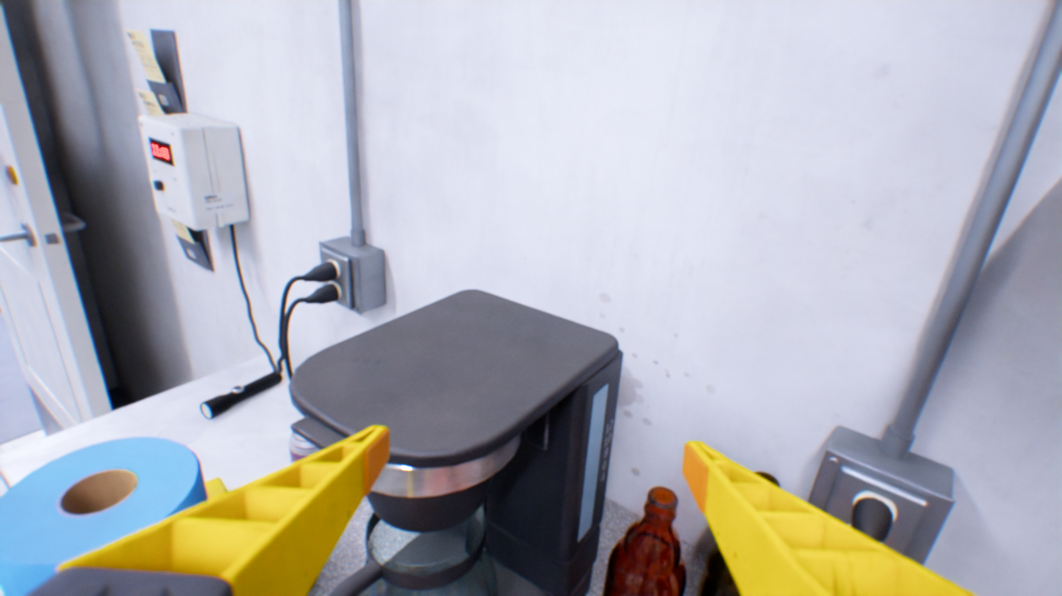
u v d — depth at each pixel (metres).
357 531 0.689
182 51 1.148
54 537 0.324
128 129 1.436
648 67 0.574
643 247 0.637
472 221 0.787
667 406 0.680
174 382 1.798
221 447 0.908
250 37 0.986
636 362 0.688
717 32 0.525
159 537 0.094
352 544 0.671
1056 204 0.415
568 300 0.725
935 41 0.431
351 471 0.130
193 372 1.660
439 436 0.362
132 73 1.326
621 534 0.716
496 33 0.673
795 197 0.525
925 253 0.475
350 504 0.131
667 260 0.624
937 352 0.470
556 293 0.733
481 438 0.363
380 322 0.994
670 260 0.622
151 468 0.381
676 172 0.588
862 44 0.460
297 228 1.072
